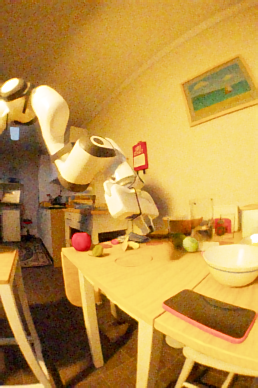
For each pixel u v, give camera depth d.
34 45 0.923
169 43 1.029
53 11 0.627
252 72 0.568
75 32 0.889
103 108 2.105
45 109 0.404
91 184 2.253
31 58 1.069
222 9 0.520
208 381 0.255
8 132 2.525
